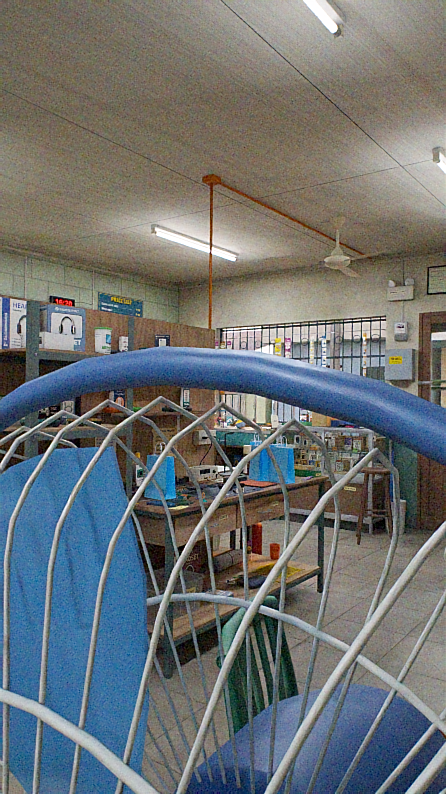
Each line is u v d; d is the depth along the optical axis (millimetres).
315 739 238
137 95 2848
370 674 2702
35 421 2303
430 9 2194
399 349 5776
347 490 5668
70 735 126
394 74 2636
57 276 6053
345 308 6220
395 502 156
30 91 2822
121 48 2465
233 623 1101
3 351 2398
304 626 189
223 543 5095
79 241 5555
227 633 1070
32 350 2289
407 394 126
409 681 2639
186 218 4799
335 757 229
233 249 5784
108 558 128
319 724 248
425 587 3964
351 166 3687
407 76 2651
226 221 4869
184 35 2371
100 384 179
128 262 6401
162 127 3183
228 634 1067
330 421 5882
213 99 2878
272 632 1273
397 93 2799
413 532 5607
